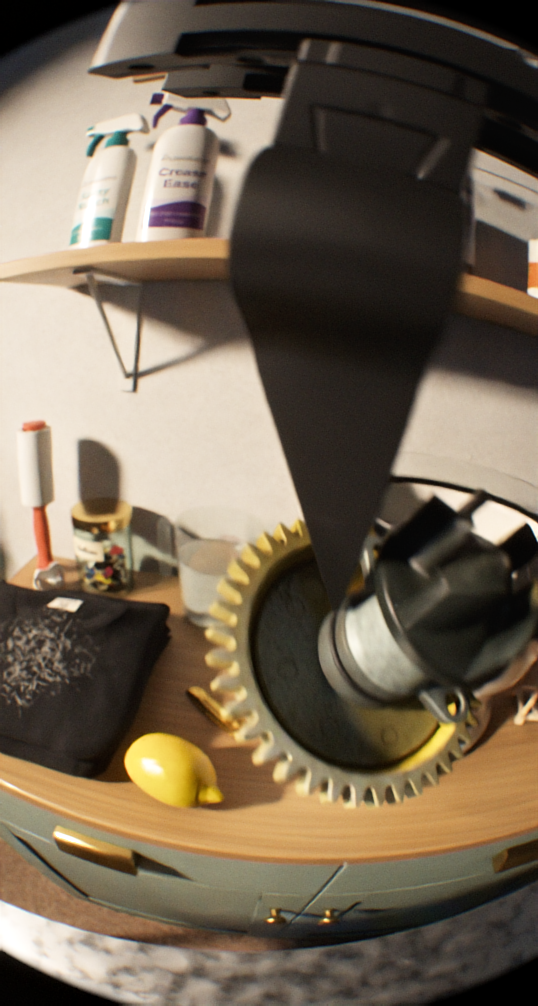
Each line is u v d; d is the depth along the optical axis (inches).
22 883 20.90
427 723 3.62
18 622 15.19
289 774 2.73
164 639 18.72
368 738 3.32
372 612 3.16
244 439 22.70
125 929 19.97
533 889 8.76
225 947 20.18
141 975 5.50
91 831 10.99
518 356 20.16
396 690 3.12
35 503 20.56
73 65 12.61
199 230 14.74
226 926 19.04
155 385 21.87
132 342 20.85
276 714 3.20
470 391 21.11
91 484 23.98
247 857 9.83
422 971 5.94
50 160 16.50
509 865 10.62
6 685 11.89
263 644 3.53
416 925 19.32
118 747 12.65
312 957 7.51
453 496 18.64
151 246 12.87
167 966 6.33
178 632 20.29
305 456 2.24
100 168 13.95
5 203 17.47
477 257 18.40
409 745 3.40
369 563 3.84
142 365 21.51
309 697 3.38
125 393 22.06
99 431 22.86
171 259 13.23
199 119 12.26
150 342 21.06
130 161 14.14
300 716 3.24
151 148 16.72
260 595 3.80
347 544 2.71
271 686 3.31
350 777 2.87
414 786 2.98
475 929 7.59
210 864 11.15
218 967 6.73
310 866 10.79
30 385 21.99
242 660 3.20
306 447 2.20
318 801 12.01
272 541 4.04
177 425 22.59
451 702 3.86
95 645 15.16
